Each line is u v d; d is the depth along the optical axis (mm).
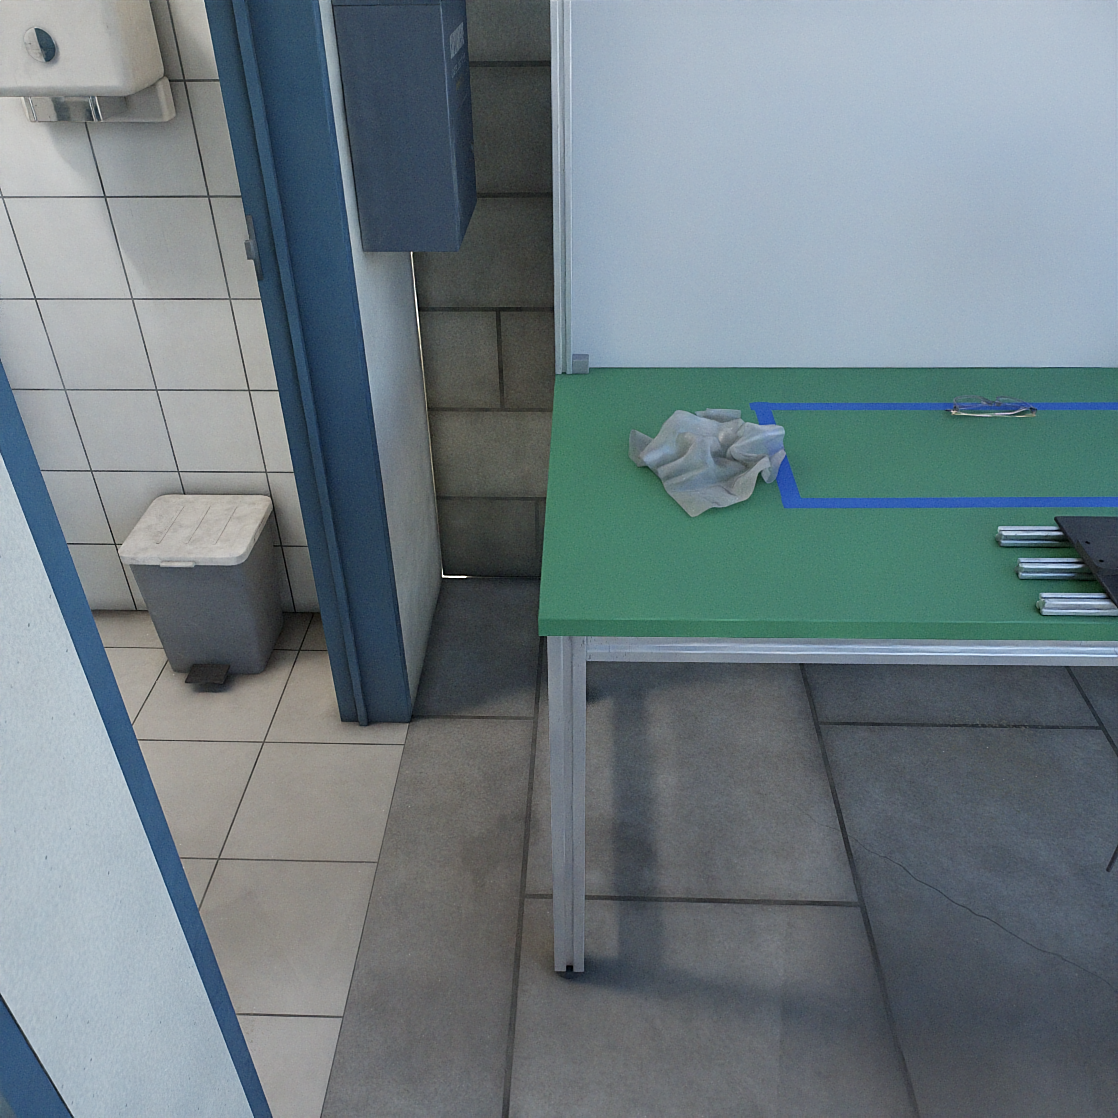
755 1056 1511
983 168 1555
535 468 2358
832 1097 1459
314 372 1653
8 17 1549
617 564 1264
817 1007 1575
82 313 2008
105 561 2369
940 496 1390
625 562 1267
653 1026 1552
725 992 1598
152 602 2128
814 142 1540
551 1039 1537
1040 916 1706
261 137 1430
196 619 2153
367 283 1678
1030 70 1473
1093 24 1437
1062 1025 1545
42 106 1634
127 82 1602
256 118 1415
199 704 2171
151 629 2391
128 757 830
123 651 2324
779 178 1572
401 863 1815
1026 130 1521
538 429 2298
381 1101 1463
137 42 1621
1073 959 1638
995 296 1672
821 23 1446
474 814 1907
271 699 2182
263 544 2205
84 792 758
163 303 1990
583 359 1731
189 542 2081
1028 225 1603
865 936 1678
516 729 2095
